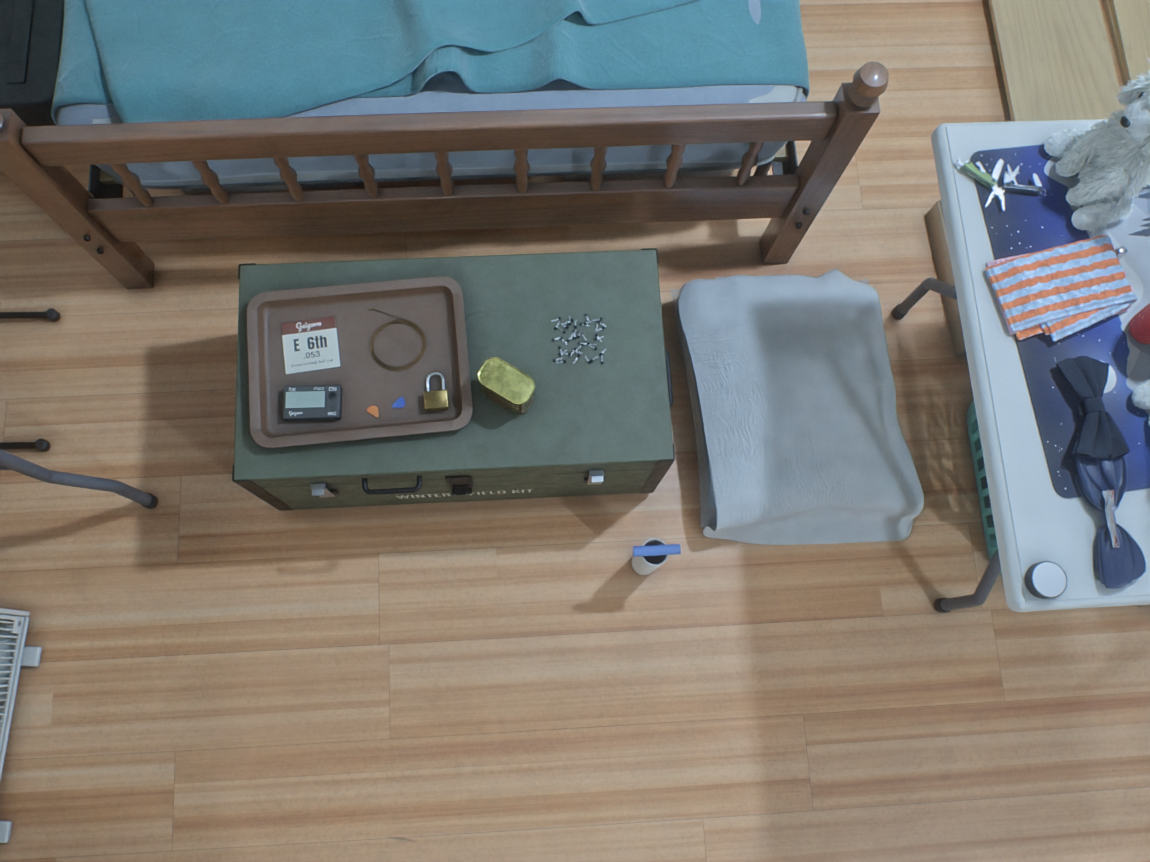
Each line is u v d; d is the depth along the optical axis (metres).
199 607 1.982
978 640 2.020
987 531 2.052
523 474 1.789
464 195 1.856
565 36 1.709
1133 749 1.976
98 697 1.932
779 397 1.948
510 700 1.958
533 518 2.051
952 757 1.960
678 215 1.981
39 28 2.083
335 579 2.005
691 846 1.902
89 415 2.072
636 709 1.962
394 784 1.912
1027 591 1.303
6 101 2.038
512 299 1.801
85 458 2.049
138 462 2.051
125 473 2.044
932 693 1.990
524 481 1.856
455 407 1.743
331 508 2.041
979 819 1.932
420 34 1.669
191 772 1.904
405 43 1.696
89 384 2.089
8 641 1.929
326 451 1.719
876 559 2.054
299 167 1.818
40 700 1.927
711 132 1.668
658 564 1.835
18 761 1.897
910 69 2.352
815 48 2.357
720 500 1.935
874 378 1.995
